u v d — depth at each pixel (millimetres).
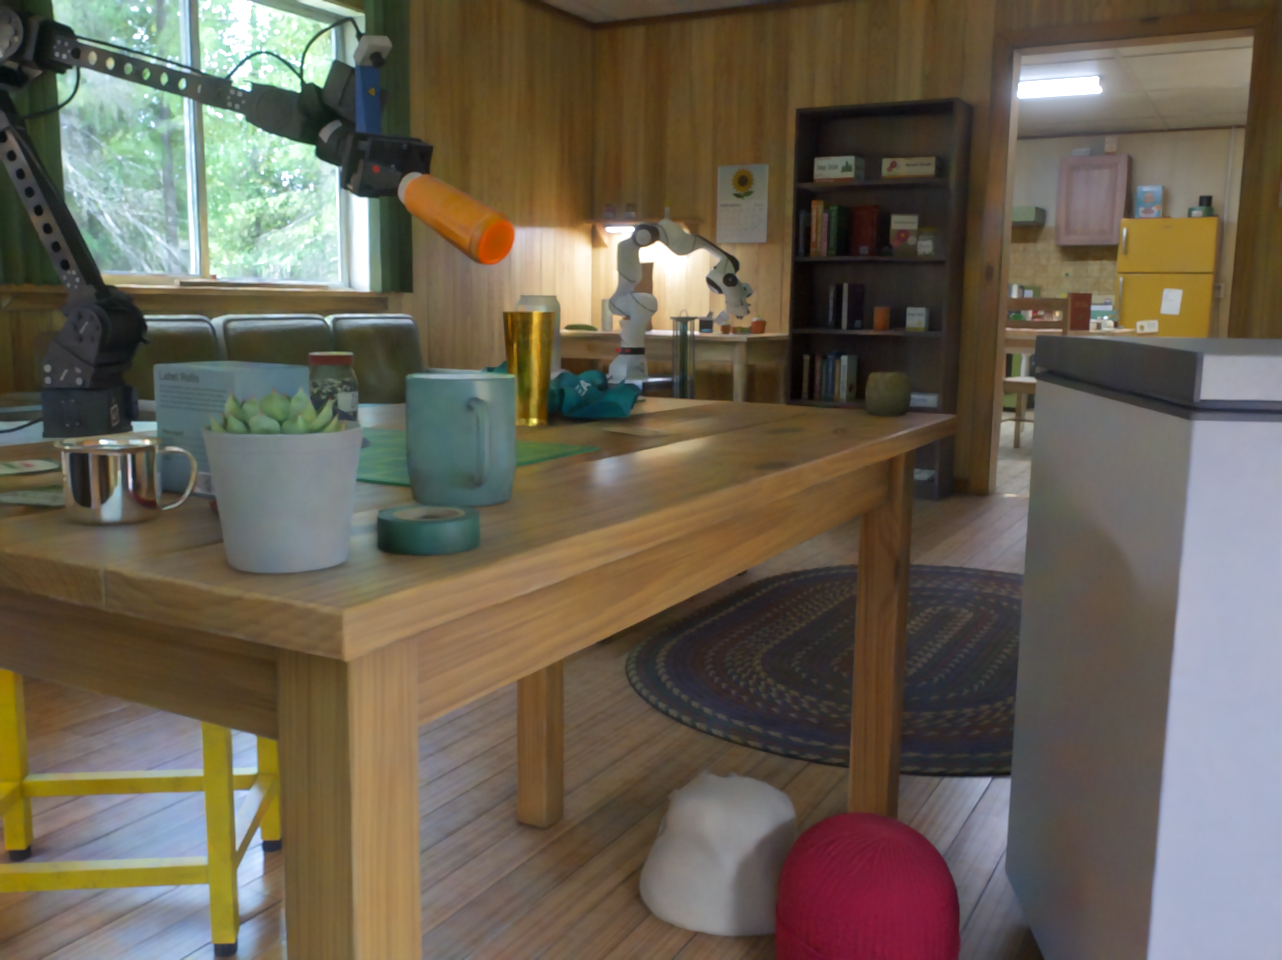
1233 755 1127
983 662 2929
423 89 5073
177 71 1503
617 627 961
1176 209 9647
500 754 2310
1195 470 1090
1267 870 1141
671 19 5991
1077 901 1405
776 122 5811
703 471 1073
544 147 5922
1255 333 4921
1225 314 9572
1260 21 4758
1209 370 1073
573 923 1687
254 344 3974
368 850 680
